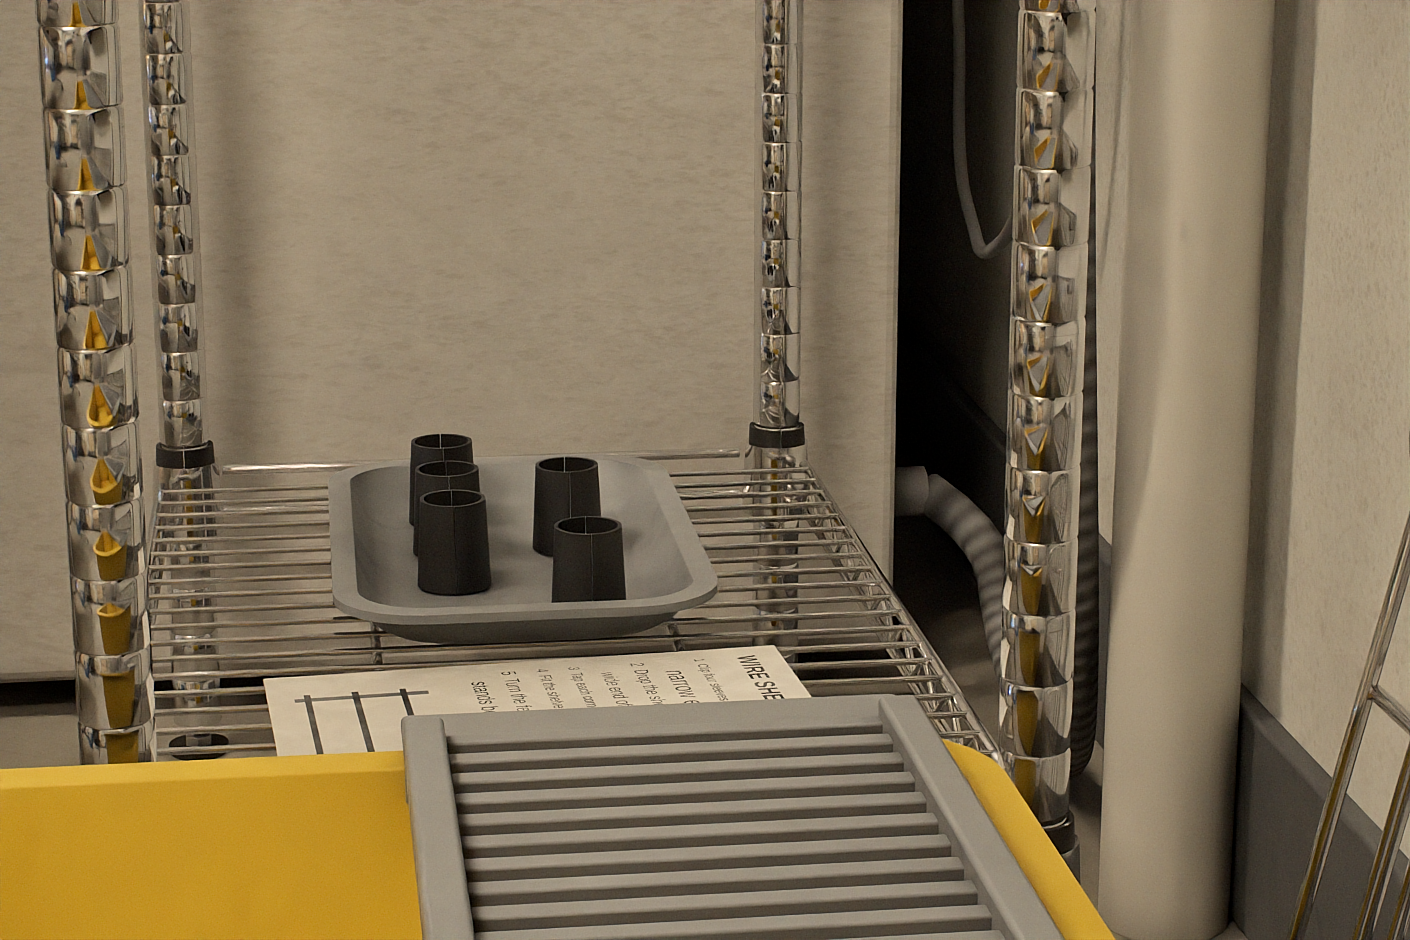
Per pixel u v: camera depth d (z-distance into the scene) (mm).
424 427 1603
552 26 1556
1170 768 1306
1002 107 1793
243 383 1583
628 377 1611
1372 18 1166
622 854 781
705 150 1584
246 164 1553
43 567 1595
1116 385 1559
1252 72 1230
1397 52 1141
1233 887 1347
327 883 875
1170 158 1238
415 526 1365
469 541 1306
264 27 1536
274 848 871
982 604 1644
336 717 1163
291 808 869
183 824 866
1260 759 1302
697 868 780
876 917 741
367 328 1585
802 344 1620
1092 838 1451
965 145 1725
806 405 1629
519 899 758
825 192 1599
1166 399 1264
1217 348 1257
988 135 1833
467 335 1593
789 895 755
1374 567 1185
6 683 1676
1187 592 1284
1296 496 1277
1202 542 1279
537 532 1371
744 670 1219
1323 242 1232
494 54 1555
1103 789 1340
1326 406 1235
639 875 767
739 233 1599
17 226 1545
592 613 1230
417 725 861
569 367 1605
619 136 1576
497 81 1559
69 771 869
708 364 1616
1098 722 1574
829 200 1601
